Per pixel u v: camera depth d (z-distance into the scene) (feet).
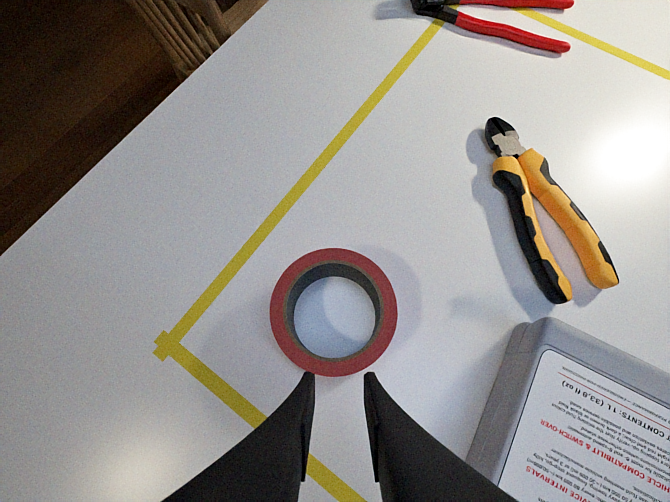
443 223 1.210
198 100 1.398
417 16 1.507
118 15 5.527
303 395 0.422
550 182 1.163
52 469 1.007
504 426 0.860
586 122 1.321
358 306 1.129
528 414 0.844
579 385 0.862
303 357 0.934
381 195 1.249
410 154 1.298
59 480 0.998
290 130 1.343
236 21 3.421
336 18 1.515
